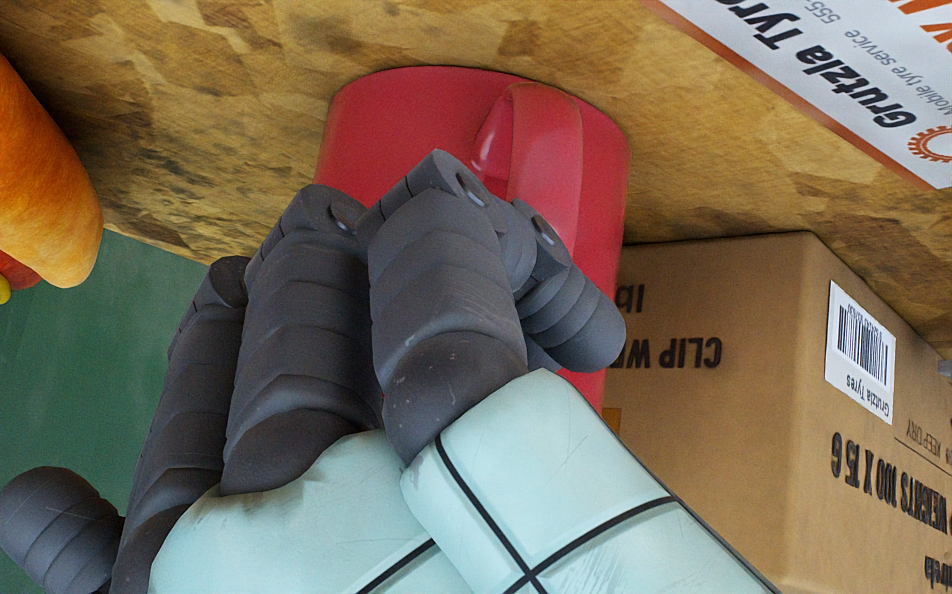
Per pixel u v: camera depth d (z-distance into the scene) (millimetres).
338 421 111
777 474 291
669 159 279
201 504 107
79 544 161
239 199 364
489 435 93
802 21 206
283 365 115
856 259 328
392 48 244
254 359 121
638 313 334
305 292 127
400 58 248
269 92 277
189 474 122
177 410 133
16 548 163
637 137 269
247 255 429
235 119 298
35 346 533
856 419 328
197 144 321
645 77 239
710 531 98
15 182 274
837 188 280
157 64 272
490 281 113
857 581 321
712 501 300
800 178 278
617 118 261
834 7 200
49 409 535
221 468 125
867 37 208
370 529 98
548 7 217
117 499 551
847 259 329
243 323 150
